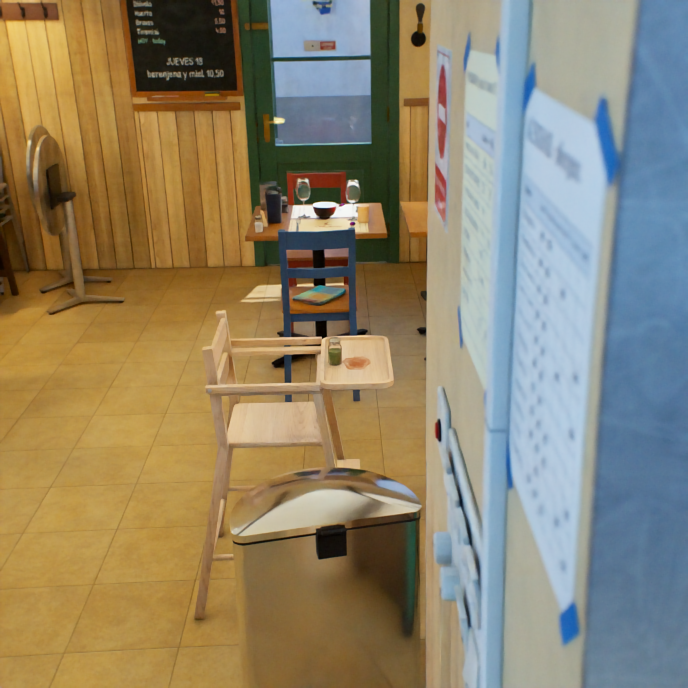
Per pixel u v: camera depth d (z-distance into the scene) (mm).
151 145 6460
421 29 6072
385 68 6294
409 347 5145
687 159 440
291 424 2958
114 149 6468
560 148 557
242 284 6352
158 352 5165
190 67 6269
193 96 6256
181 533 3420
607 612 530
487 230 836
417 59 6276
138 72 6279
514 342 716
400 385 4648
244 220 6650
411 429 4176
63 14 6169
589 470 512
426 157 6505
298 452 3992
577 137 517
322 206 4917
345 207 5116
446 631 1318
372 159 6505
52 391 4689
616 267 458
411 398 4496
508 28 646
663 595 526
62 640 2892
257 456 3968
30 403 4559
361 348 3014
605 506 506
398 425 4218
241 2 6133
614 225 454
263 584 2329
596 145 480
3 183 6548
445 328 1207
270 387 2719
